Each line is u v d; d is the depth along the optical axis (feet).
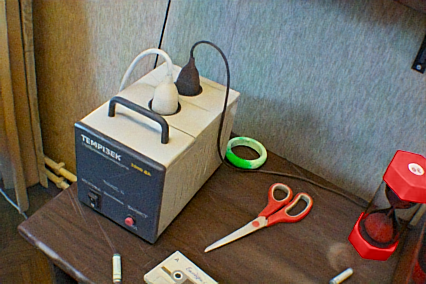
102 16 3.064
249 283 1.904
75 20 3.234
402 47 2.072
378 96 2.277
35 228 1.926
